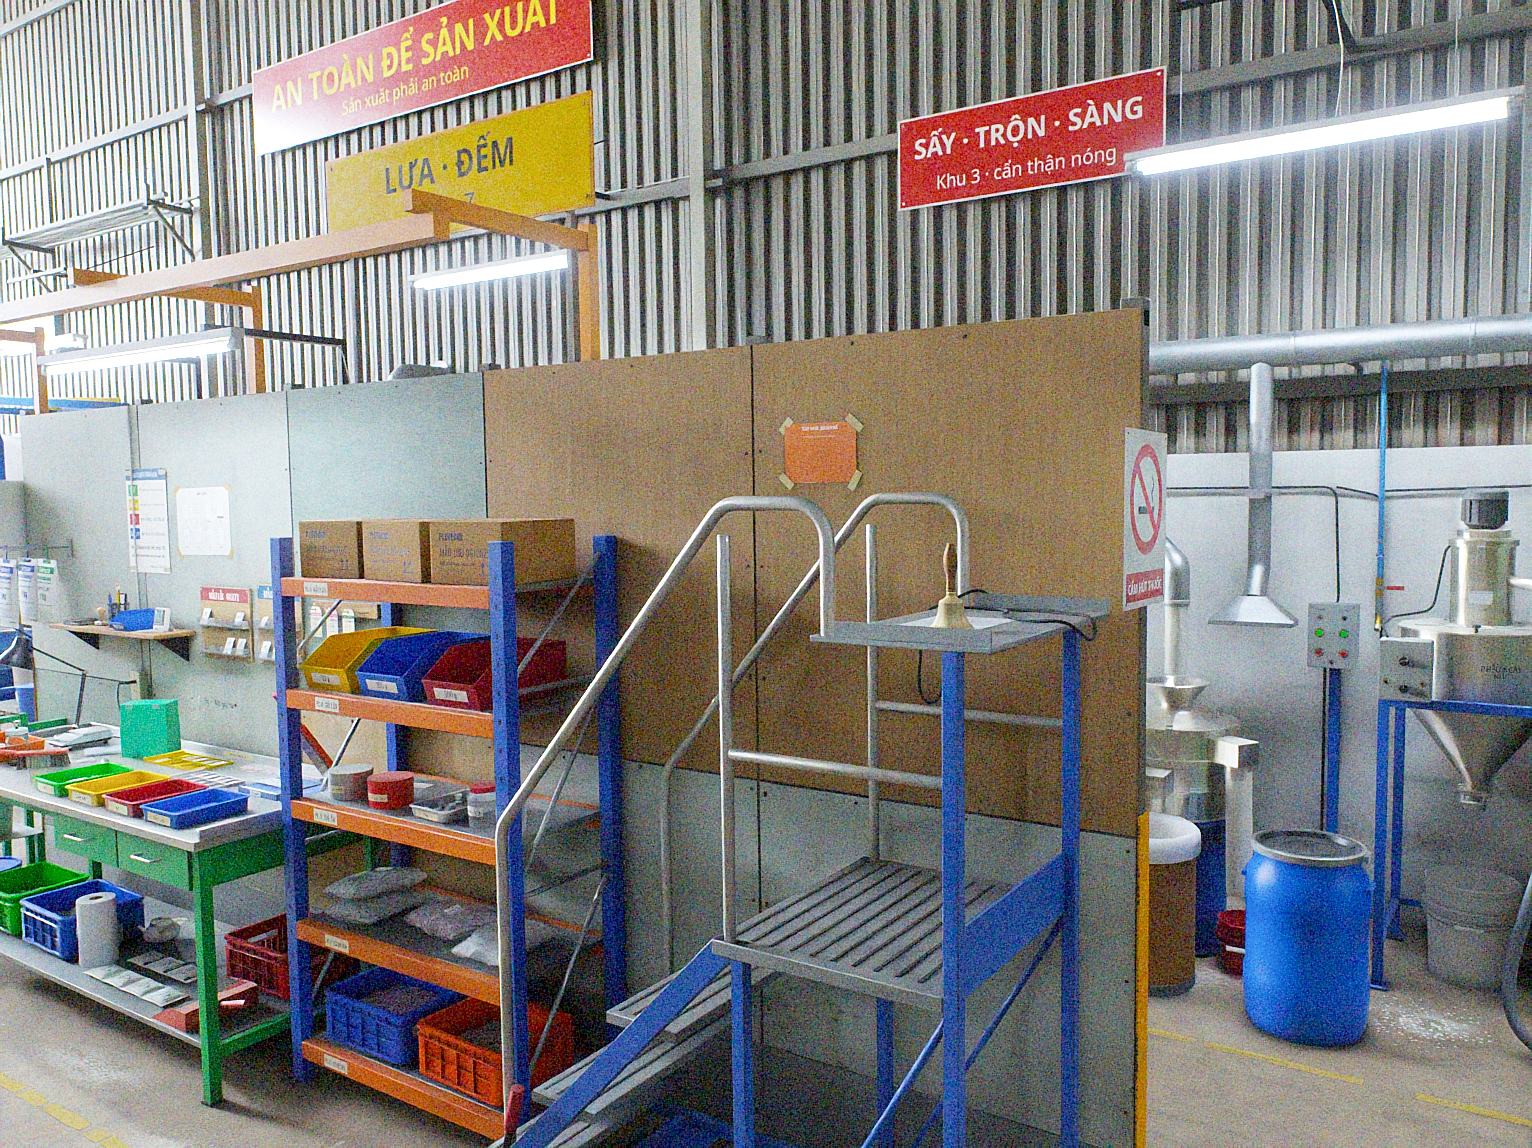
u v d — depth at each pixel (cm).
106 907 415.7
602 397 334.8
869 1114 300.7
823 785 301.7
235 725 450.0
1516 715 392.9
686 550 226.0
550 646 334.9
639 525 330.3
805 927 234.4
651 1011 239.3
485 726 306.6
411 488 383.6
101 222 970.9
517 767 305.7
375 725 402.4
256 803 384.0
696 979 232.1
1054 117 542.8
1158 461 260.4
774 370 301.5
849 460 290.8
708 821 323.7
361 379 400.7
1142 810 259.0
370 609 396.8
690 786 326.4
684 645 324.2
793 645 304.0
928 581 281.1
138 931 438.9
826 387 293.2
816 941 227.1
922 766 285.3
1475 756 415.4
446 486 374.1
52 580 500.2
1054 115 542.8
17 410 1027.6
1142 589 253.1
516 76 730.5
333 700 342.1
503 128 352.2
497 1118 316.6
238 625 438.7
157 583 474.4
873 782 273.6
